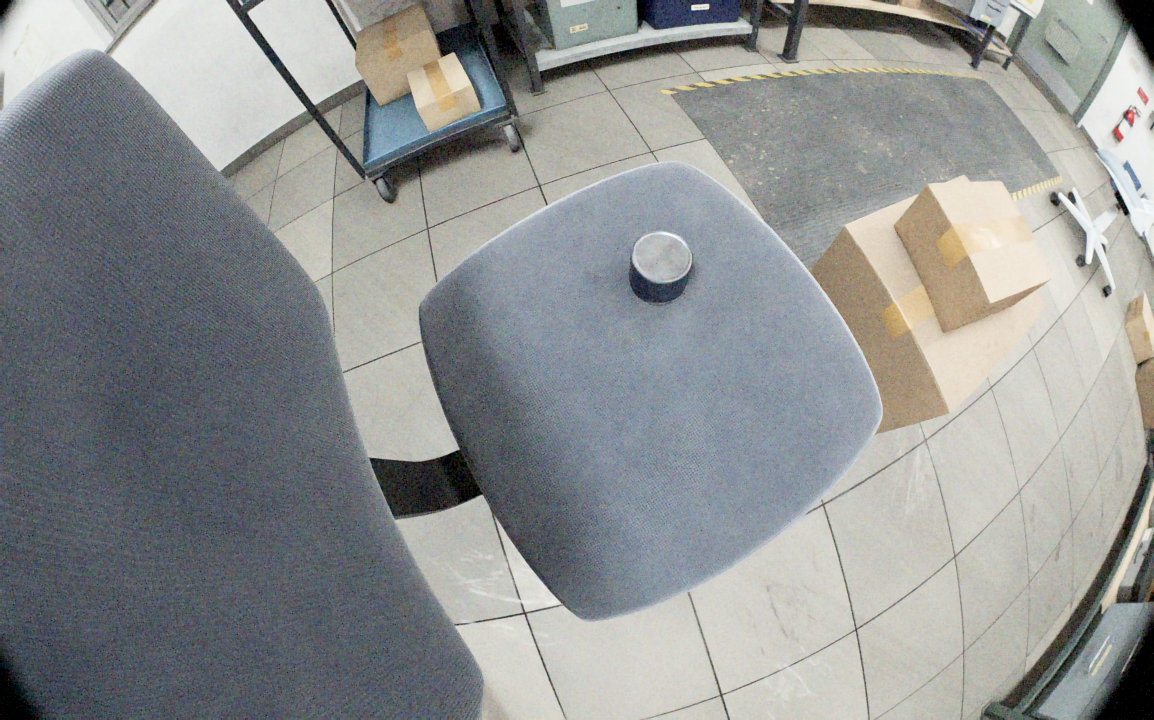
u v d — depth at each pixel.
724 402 0.368
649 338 0.401
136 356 0.098
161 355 0.115
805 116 1.045
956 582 0.554
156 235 0.124
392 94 1.114
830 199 0.932
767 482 0.339
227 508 0.119
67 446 0.050
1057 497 0.504
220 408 0.146
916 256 0.472
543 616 0.725
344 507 0.213
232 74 1.031
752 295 0.398
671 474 0.354
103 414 0.072
